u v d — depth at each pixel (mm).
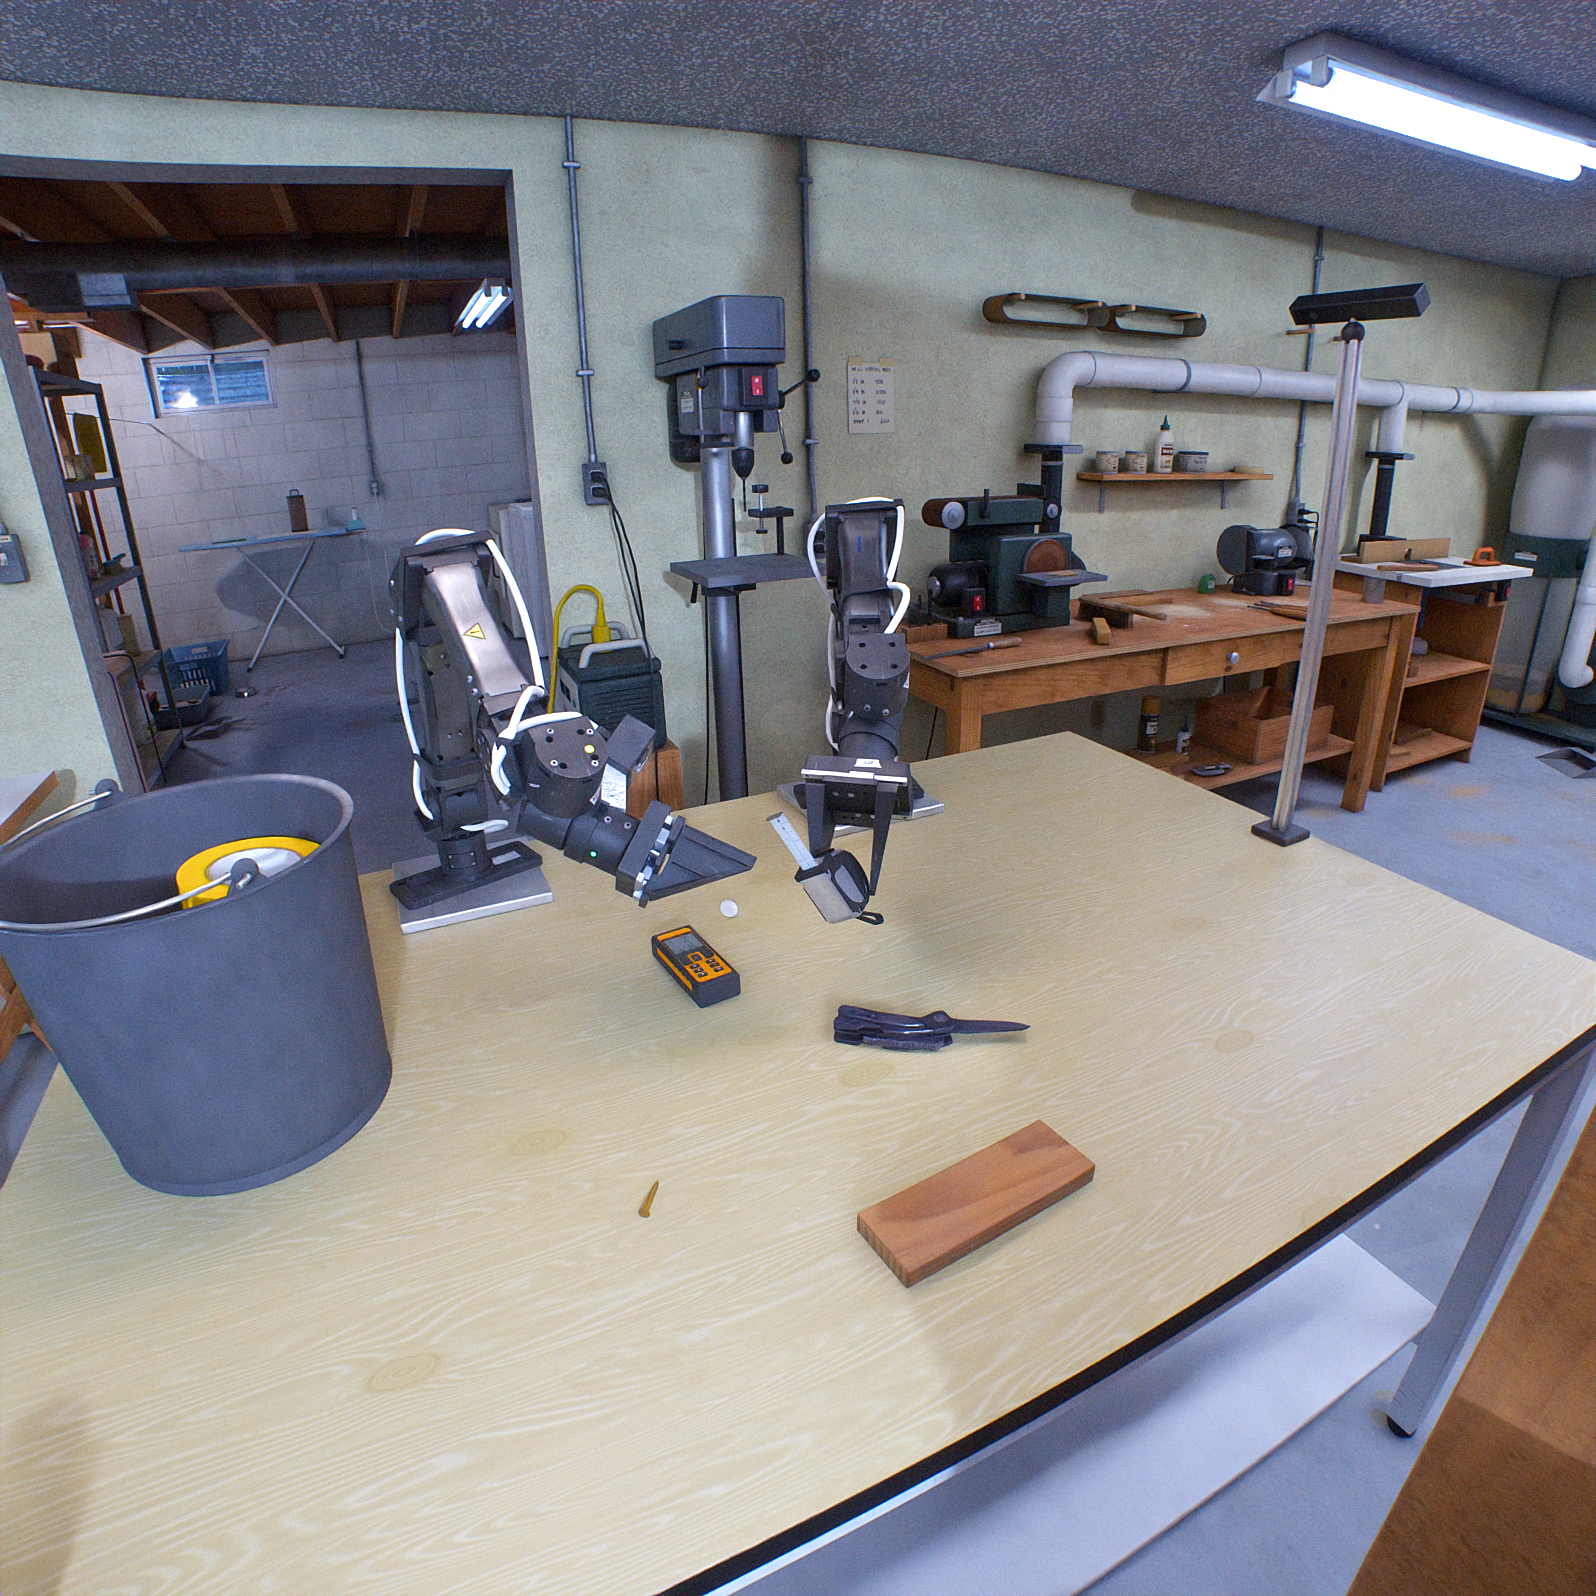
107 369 5188
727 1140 729
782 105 1944
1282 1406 1006
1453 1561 318
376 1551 425
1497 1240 988
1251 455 3214
